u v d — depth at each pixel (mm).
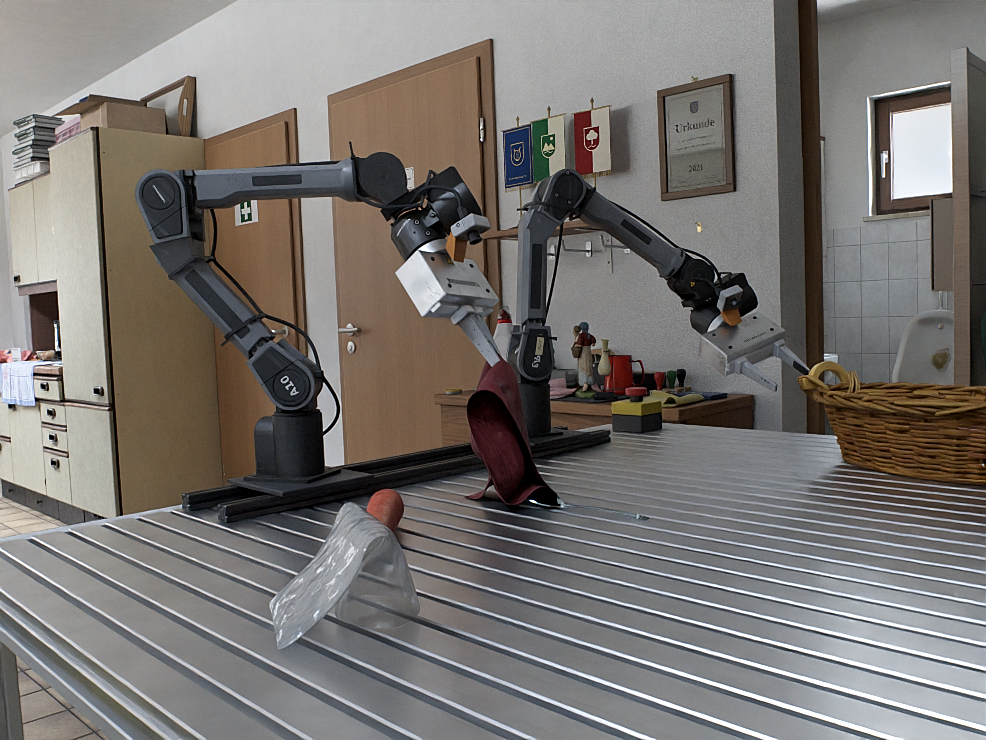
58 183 4343
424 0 3178
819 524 885
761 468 1198
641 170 2569
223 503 1002
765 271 2316
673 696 507
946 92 4417
